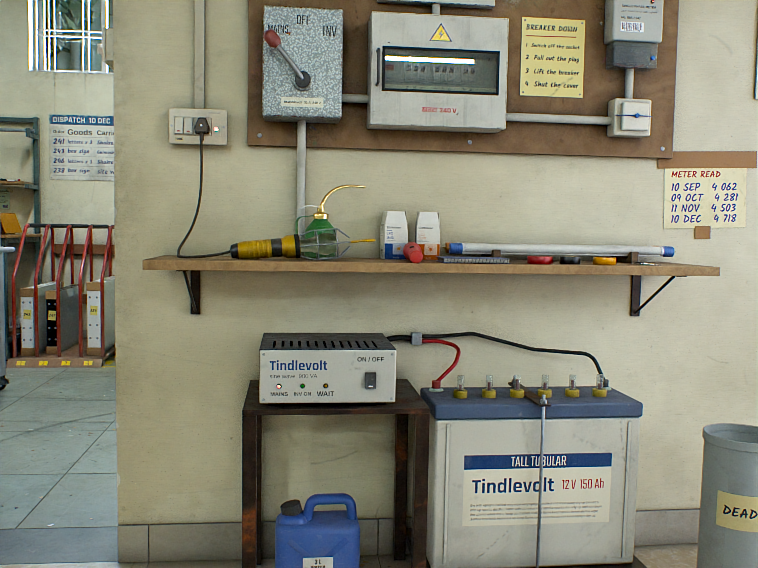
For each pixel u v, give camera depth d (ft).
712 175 6.626
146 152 6.060
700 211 6.639
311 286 6.299
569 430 5.710
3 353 12.524
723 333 6.762
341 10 5.787
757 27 6.572
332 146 6.166
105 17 17.704
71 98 17.226
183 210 6.130
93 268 17.582
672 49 6.434
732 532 5.401
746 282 6.749
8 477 8.311
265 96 5.769
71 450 9.357
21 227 17.322
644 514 6.777
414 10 6.156
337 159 6.241
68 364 14.787
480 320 6.491
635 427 5.771
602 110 6.405
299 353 5.261
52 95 17.173
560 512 5.753
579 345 6.613
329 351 5.285
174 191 6.110
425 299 6.420
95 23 22.814
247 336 6.271
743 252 6.723
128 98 6.011
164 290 6.163
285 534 5.607
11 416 10.938
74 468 8.670
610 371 6.665
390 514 6.535
